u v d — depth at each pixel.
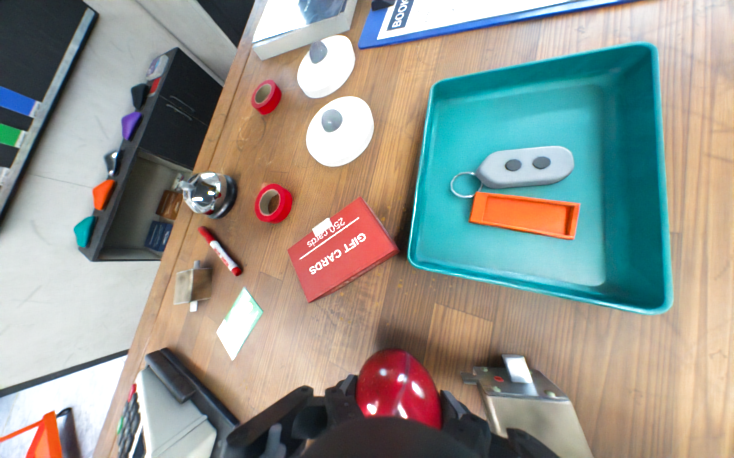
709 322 0.105
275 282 0.231
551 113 0.149
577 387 0.119
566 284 0.126
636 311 0.100
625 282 0.114
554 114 0.149
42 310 1.080
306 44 0.303
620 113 0.130
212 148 0.357
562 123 0.145
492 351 0.138
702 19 0.129
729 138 0.115
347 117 0.208
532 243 0.138
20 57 0.882
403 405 0.109
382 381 0.117
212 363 0.246
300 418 0.096
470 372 0.141
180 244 0.335
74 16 0.985
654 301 0.101
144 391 0.230
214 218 0.297
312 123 0.234
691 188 0.116
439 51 0.205
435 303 0.159
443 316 0.154
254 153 0.301
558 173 0.130
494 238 0.148
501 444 0.081
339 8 0.252
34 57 0.911
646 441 0.105
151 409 0.212
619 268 0.117
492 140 0.162
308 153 0.252
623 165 0.124
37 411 2.611
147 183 1.375
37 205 1.003
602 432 0.112
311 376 0.189
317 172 0.239
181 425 0.204
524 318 0.135
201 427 0.207
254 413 0.207
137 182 1.326
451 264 0.155
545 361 0.127
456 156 0.172
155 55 1.291
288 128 0.279
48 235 1.051
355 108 0.208
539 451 0.072
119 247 1.308
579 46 0.154
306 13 0.281
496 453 0.079
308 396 0.100
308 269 0.163
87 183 1.138
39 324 1.080
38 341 1.088
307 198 0.237
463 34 0.197
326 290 0.152
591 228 0.128
